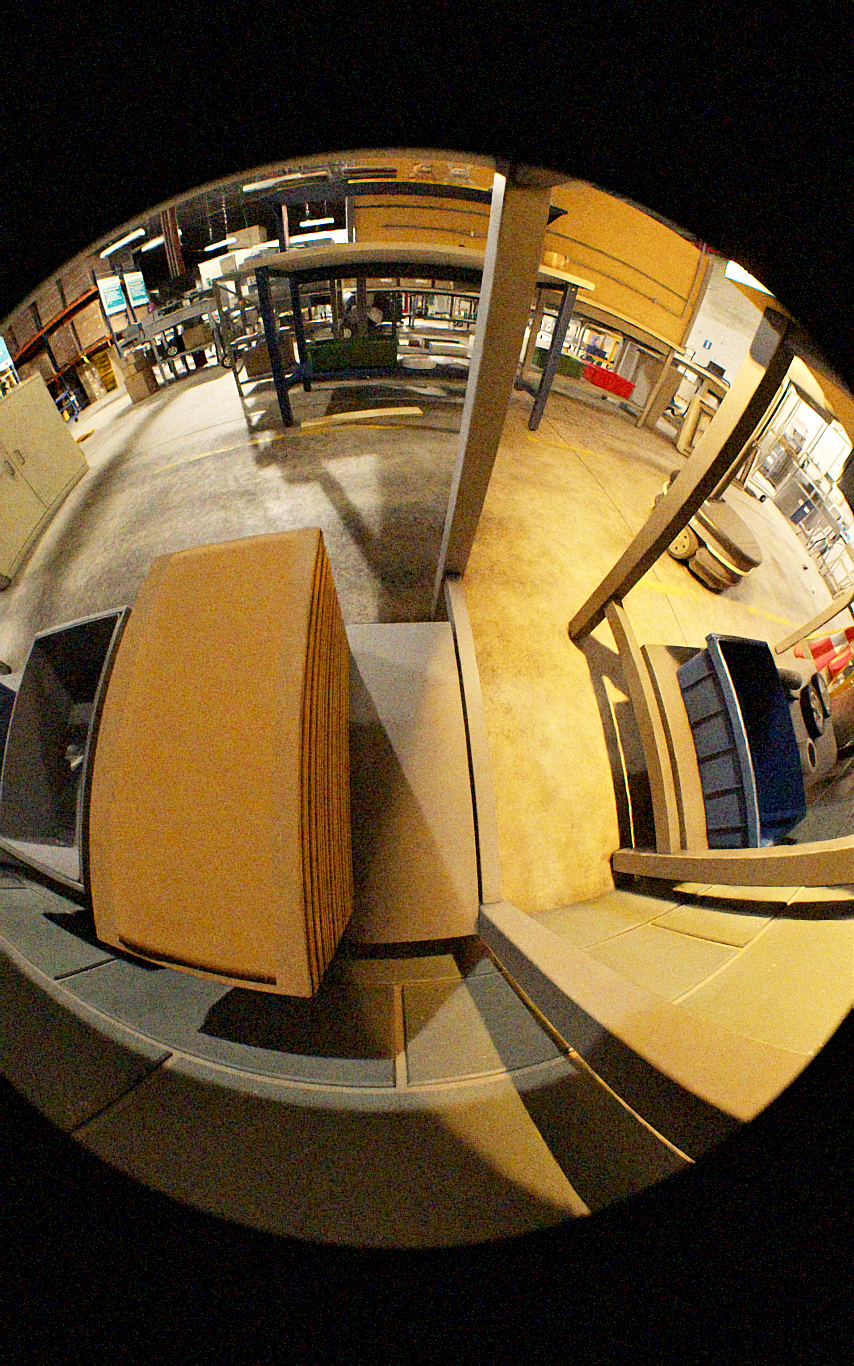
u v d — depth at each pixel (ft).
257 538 0.867
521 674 2.318
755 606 2.906
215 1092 0.287
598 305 2.231
